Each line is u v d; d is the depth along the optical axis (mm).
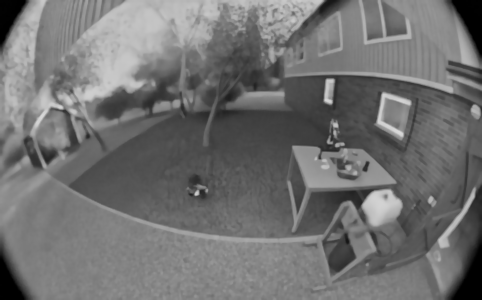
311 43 5106
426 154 980
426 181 939
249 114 8012
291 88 9668
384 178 1323
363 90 2580
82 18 463
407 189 1347
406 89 1273
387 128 2005
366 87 2444
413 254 599
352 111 3182
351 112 3235
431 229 394
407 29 697
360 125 2880
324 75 4580
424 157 1022
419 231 480
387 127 2014
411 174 1295
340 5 2238
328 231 1342
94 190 2392
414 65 908
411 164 1313
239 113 8448
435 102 691
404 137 1451
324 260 1221
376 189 2216
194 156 3885
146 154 4093
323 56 4317
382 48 1535
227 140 4832
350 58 2778
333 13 2739
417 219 966
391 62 1432
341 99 3680
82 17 456
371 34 1665
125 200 2279
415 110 1140
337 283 967
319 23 3871
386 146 1991
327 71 4233
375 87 2076
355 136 3123
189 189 2514
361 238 835
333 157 1897
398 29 896
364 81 2470
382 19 1138
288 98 10772
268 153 3897
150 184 2780
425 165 992
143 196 2467
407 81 1199
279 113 8355
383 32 1298
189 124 6748
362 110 2740
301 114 7827
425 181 960
